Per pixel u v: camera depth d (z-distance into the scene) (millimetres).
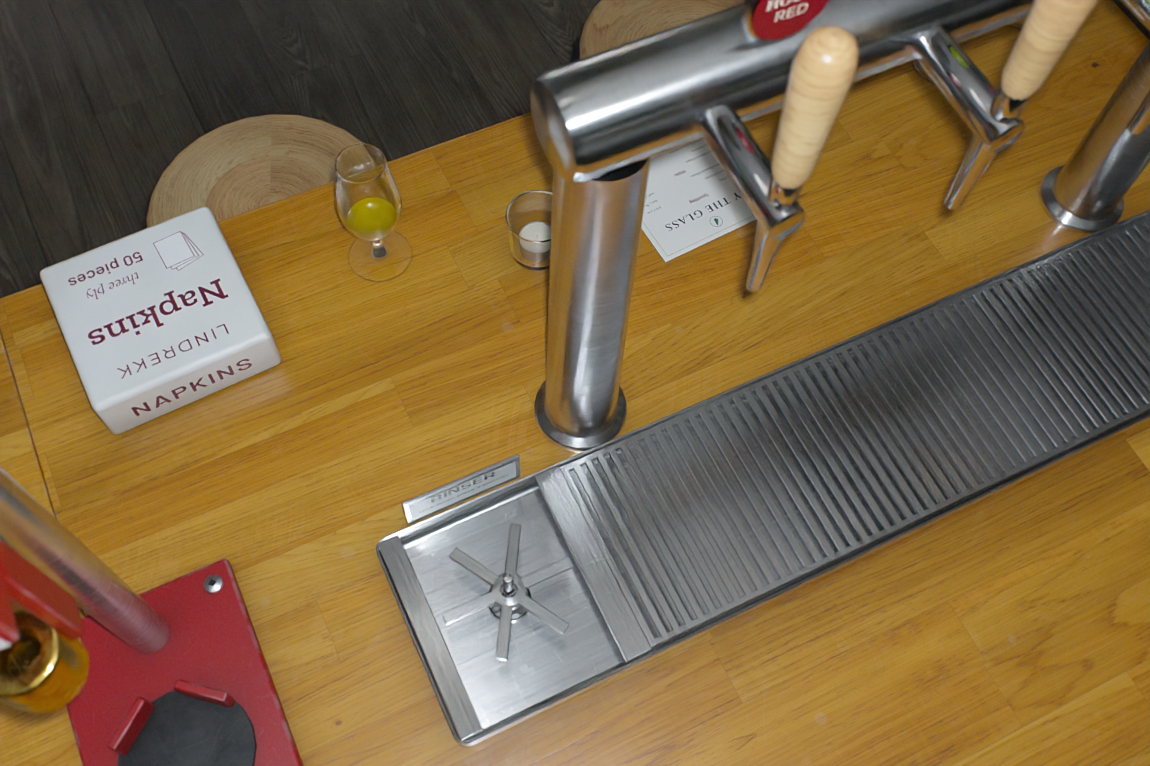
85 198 2349
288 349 1134
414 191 1226
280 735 949
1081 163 1177
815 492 1076
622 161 712
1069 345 1132
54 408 1097
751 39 709
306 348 1135
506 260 1189
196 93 2484
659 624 991
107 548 1035
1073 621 1031
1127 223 1203
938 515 1048
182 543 1039
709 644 1011
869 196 1241
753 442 1098
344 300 1161
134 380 1044
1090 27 1366
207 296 1087
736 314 1168
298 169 1568
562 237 811
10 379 1109
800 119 598
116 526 1045
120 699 959
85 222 2323
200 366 1058
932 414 1118
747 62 708
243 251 1185
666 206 1226
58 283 1089
